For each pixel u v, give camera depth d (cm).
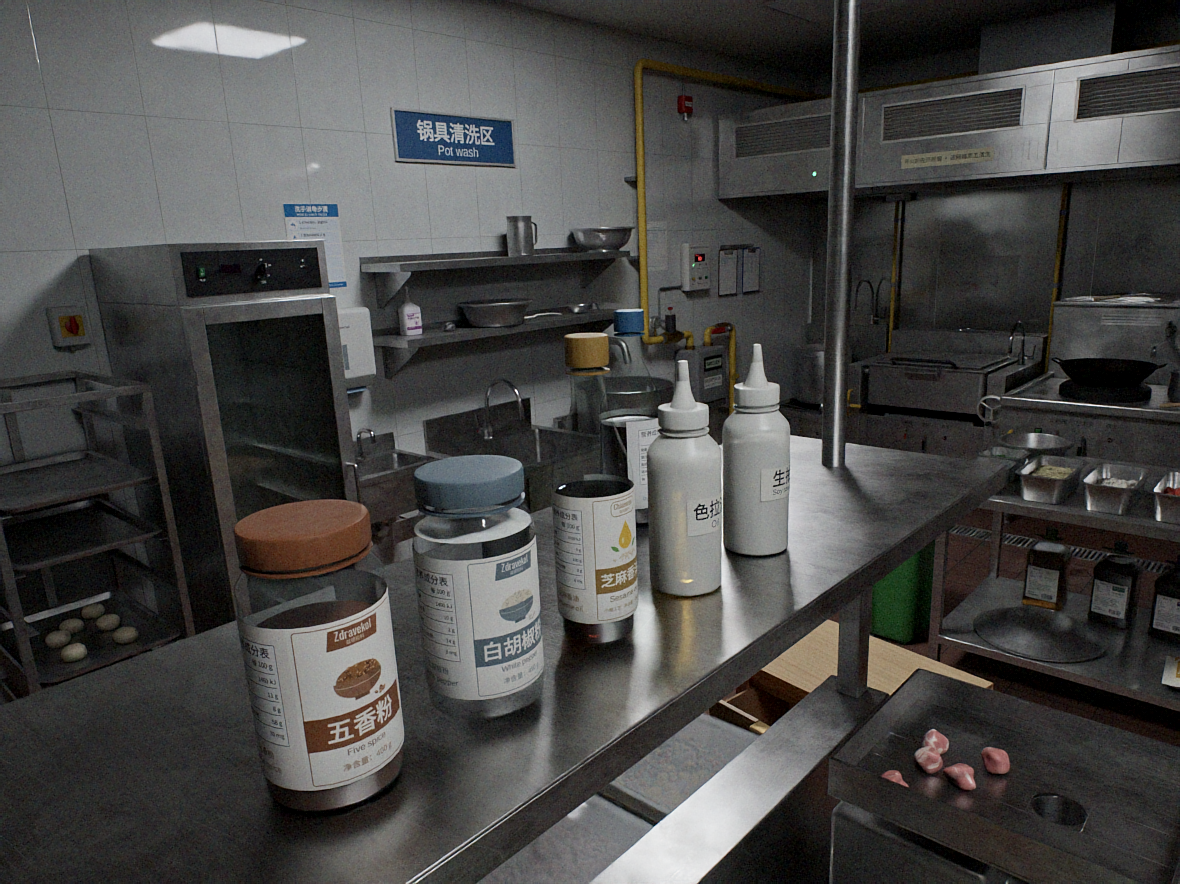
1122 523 273.3
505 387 440.4
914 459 114.6
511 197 425.0
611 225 483.9
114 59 285.3
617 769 54.0
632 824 140.9
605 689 59.2
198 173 310.8
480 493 52.2
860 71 605.3
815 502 98.1
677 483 70.9
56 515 284.6
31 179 272.6
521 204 430.6
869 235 627.1
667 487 71.4
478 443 416.6
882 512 93.7
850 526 89.7
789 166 517.5
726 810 104.5
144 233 300.0
